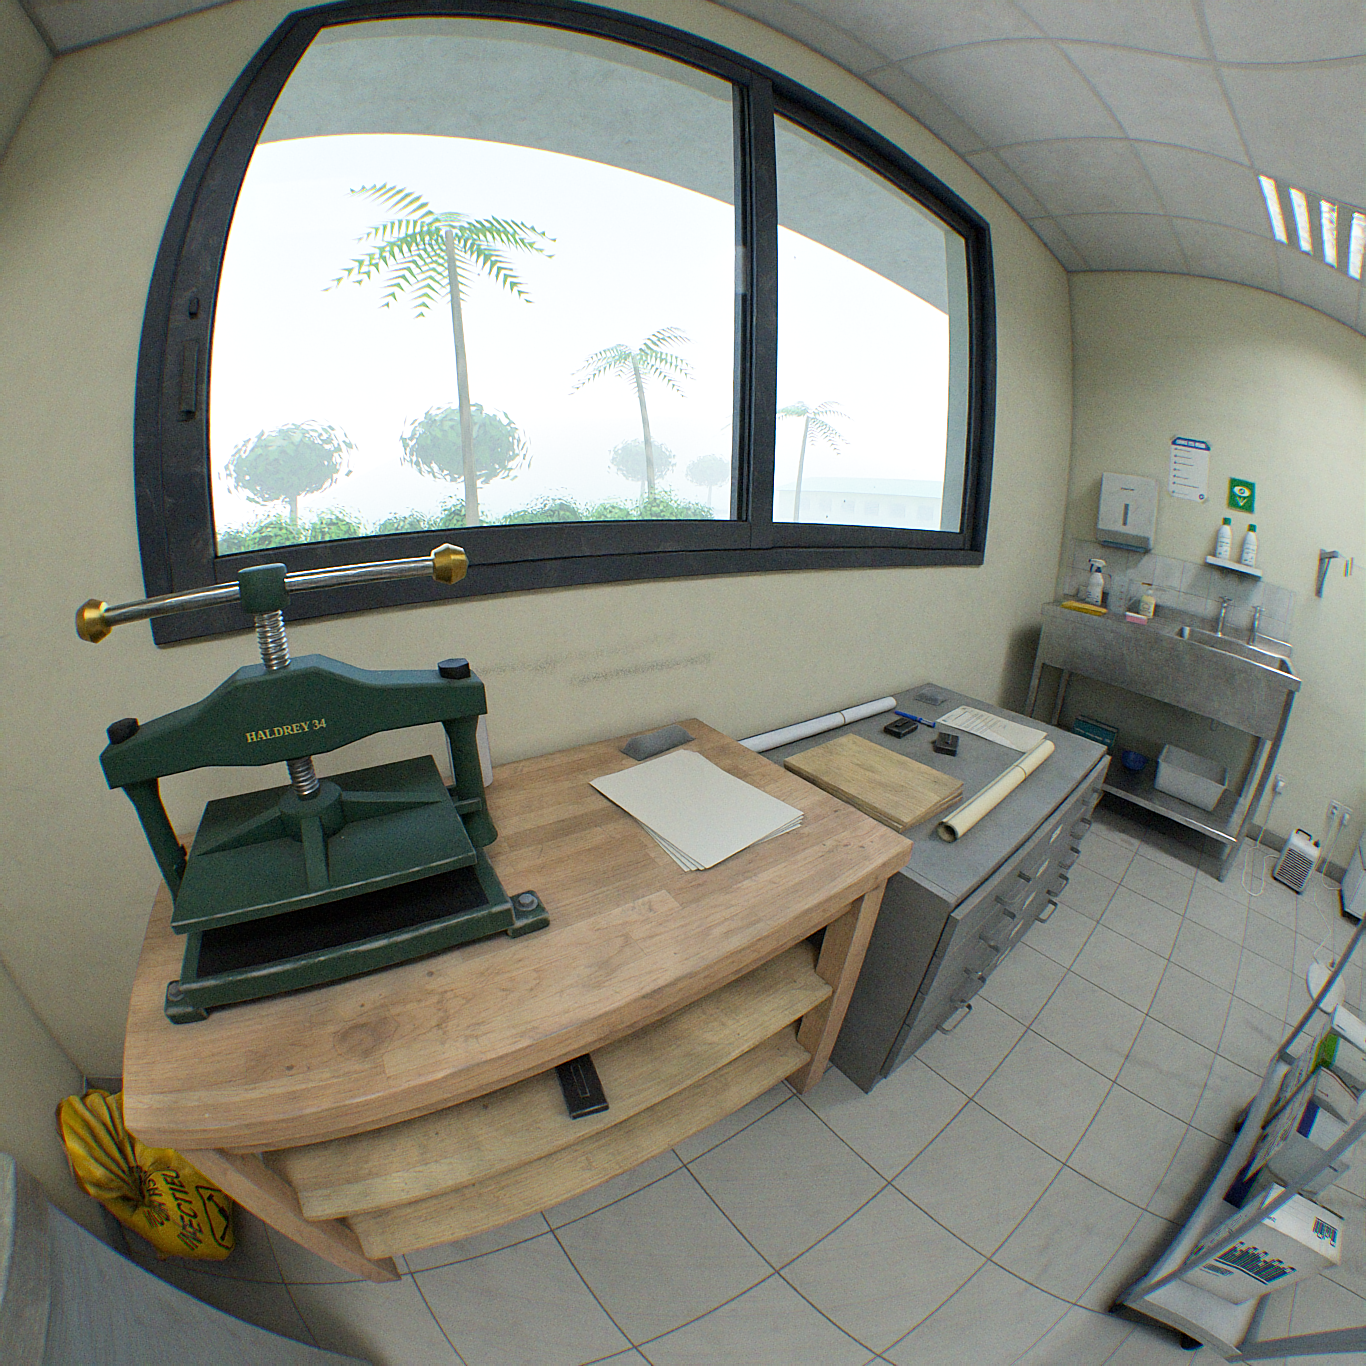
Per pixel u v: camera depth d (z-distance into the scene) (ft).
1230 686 4.429
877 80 2.907
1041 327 5.772
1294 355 2.968
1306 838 3.854
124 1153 1.050
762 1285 1.870
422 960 1.752
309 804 1.709
